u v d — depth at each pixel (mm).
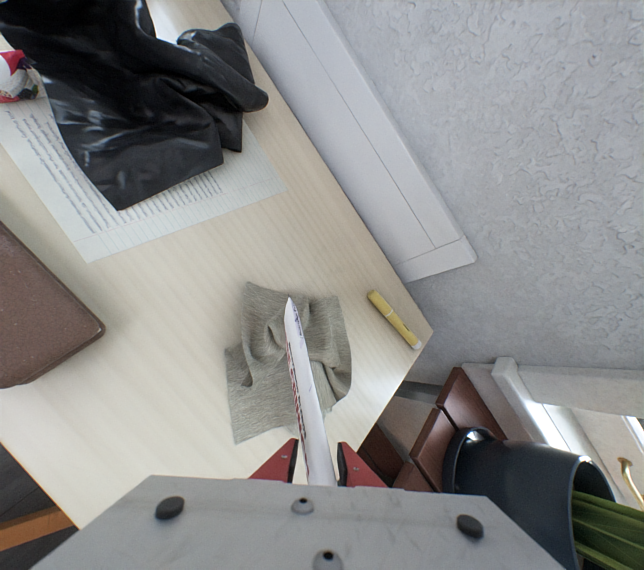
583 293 291
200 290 264
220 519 58
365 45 309
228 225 298
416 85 295
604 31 194
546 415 404
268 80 389
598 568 288
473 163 297
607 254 260
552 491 262
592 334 307
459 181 318
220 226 292
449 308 433
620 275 261
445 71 270
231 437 245
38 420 185
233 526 57
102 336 215
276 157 360
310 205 370
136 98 276
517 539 60
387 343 379
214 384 249
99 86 244
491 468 317
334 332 334
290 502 67
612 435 424
